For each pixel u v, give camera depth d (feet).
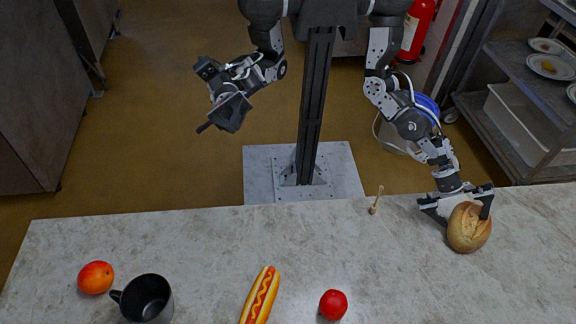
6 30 4.798
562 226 3.121
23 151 5.020
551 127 6.355
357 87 8.350
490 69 7.083
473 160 6.887
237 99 2.362
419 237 3.004
